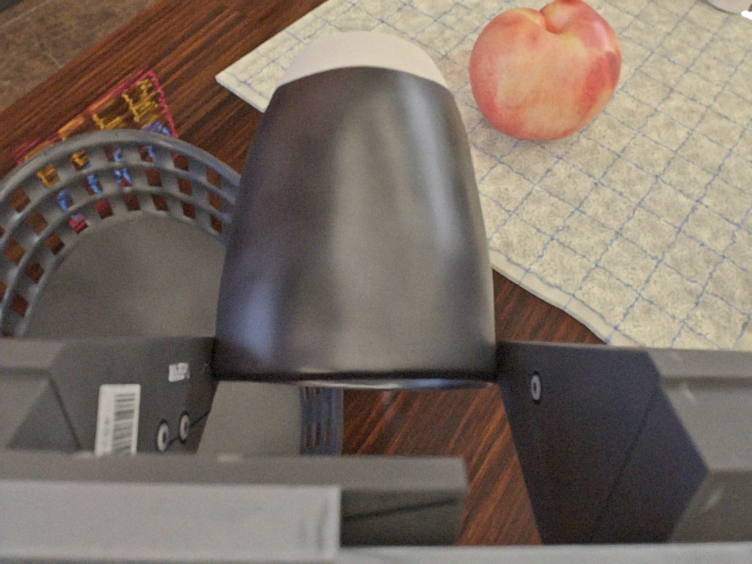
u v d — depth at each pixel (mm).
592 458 99
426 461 61
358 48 158
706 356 80
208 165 309
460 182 153
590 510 99
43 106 385
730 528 73
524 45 319
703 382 77
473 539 265
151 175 360
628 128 397
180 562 51
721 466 66
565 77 323
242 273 142
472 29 441
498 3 459
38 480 57
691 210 364
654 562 58
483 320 149
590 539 99
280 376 128
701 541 75
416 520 62
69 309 310
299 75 159
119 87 397
